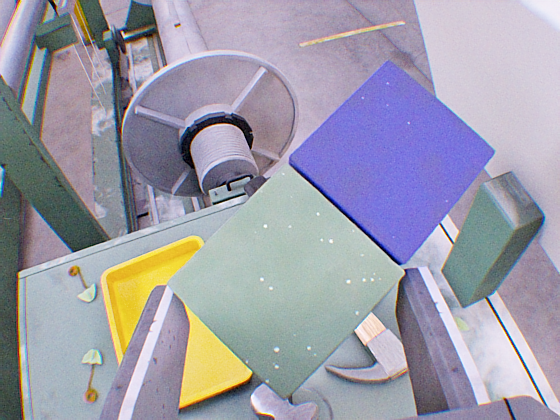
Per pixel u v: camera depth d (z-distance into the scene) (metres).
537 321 1.322
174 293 0.127
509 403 0.065
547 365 1.220
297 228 0.123
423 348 0.101
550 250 0.365
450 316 0.104
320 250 0.121
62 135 2.199
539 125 0.271
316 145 0.128
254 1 2.871
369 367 0.437
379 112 0.130
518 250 0.388
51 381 0.472
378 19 2.572
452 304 0.488
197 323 0.505
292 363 0.114
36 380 0.473
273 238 0.123
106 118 1.962
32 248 1.748
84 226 1.070
